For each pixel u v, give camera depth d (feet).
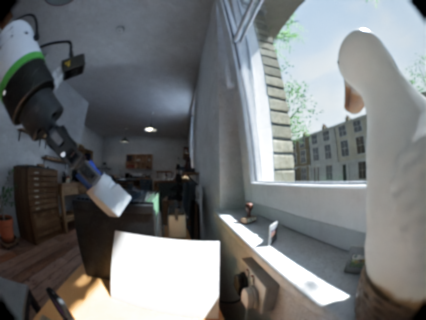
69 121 7.602
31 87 0.290
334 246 0.821
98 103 10.237
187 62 7.145
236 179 2.641
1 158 2.034
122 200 0.777
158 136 21.781
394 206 0.178
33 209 3.239
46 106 0.401
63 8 1.694
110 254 1.170
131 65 6.748
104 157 19.888
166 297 0.923
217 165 2.778
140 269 1.044
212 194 3.205
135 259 1.089
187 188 3.800
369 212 0.303
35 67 0.283
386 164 0.235
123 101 10.693
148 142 21.424
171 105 12.310
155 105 12.077
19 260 1.369
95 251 1.125
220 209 2.540
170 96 10.781
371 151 0.316
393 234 0.167
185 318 0.810
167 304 0.888
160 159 21.535
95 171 0.648
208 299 0.922
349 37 0.295
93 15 2.891
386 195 0.222
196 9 3.889
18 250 1.726
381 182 0.250
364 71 0.301
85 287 0.841
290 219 1.393
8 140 2.458
